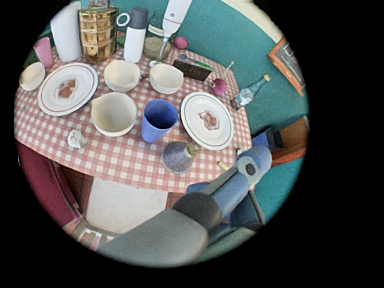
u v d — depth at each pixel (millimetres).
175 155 292
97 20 271
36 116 265
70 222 424
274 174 811
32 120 255
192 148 263
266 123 1189
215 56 667
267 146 1095
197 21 500
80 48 393
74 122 303
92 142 297
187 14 476
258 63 614
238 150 398
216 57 672
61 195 533
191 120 407
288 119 1025
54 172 624
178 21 294
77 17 274
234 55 625
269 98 848
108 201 477
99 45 357
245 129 482
